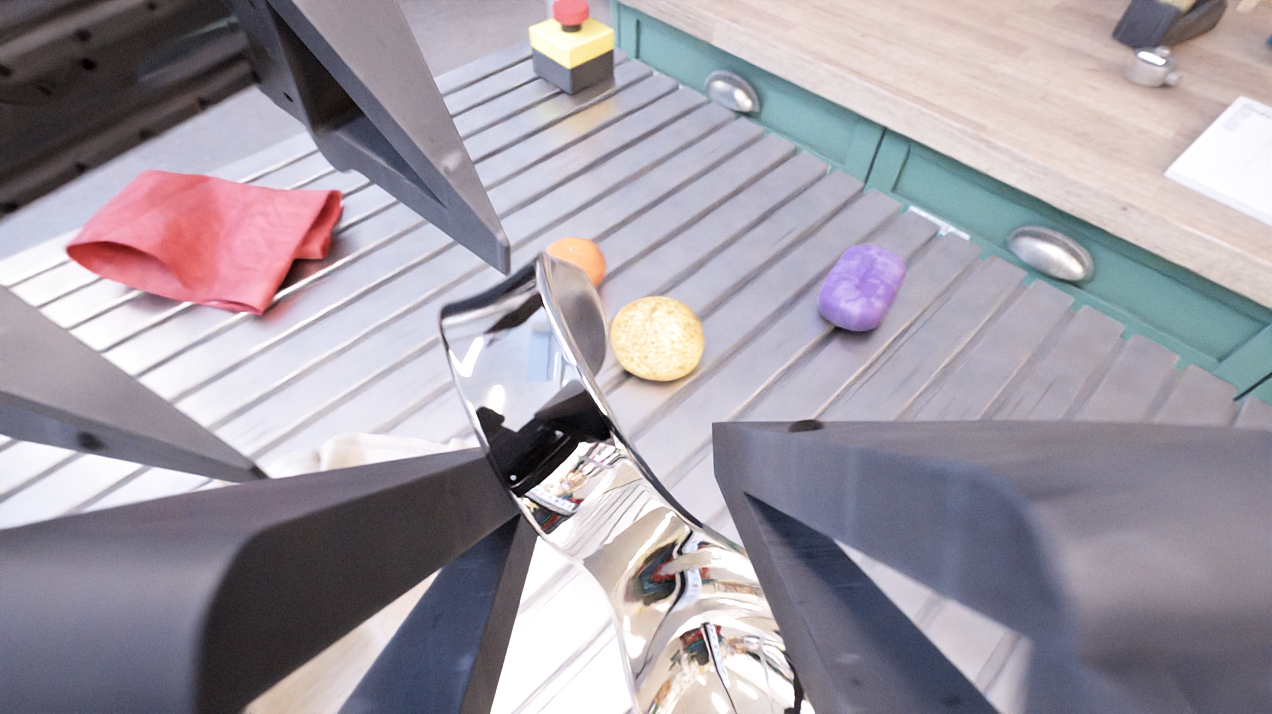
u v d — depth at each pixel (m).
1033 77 0.773
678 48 0.998
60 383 0.092
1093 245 0.726
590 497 0.080
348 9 0.128
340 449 0.432
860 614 0.073
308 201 0.551
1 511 0.414
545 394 0.076
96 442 0.106
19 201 0.132
